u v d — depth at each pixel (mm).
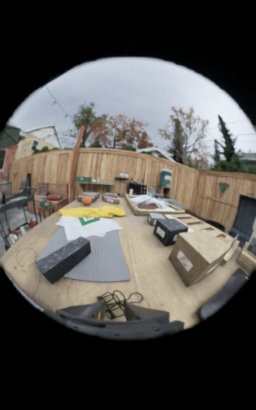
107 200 680
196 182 2768
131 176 2179
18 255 54
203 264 81
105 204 626
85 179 1874
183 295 70
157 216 386
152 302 70
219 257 76
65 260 101
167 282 112
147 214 488
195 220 403
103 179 2276
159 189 2281
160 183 2249
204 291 56
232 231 728
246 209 538
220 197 1721
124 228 332
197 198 2823
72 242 146
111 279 116
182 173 2598
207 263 75
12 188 1524
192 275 91
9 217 756
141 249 221
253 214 349
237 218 732
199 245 120
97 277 114
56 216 313
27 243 109
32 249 105
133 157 2277
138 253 205
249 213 456
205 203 2418
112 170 2265
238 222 692
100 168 2203
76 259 127
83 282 96
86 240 165
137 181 2215
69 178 2091
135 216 470
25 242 106
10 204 330
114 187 2387
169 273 135
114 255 183
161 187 2183
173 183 2613
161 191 2175
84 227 275
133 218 440
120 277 123
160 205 624
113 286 104
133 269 151
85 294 72
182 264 129
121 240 255
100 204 609
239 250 106
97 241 224
